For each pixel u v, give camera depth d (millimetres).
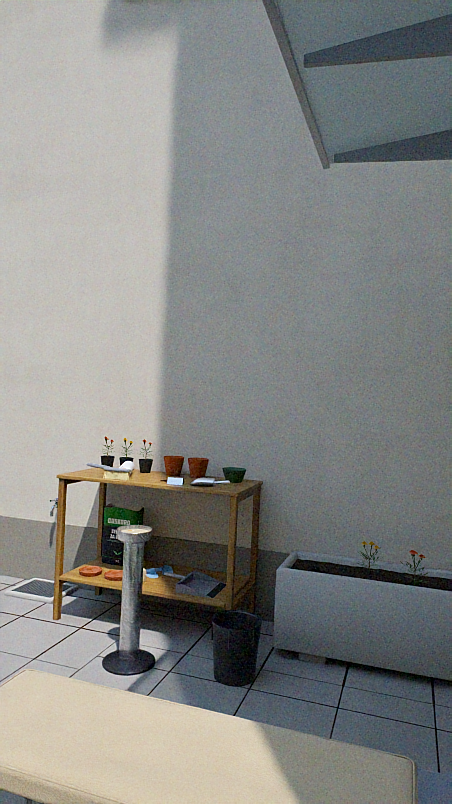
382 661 2662
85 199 3738
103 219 3693
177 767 1319
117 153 3665
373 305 3139
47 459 3812
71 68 3783
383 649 2661
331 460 3204
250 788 1251
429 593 2598
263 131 3352
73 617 3223
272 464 3313
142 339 3593
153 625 3161
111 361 3663
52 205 3820
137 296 3608
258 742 1415
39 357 3841
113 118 3677
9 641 2876
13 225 3921
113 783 1245
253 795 1224
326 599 2748
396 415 3093
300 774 1311
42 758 1312
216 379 3430
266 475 3324
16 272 3909
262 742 1416
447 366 3013
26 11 3905
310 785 1276
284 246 3304
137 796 1211
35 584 3660
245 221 3382
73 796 1232
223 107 3434
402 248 3092
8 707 1525
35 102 3873
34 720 1461
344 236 3194
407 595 2629
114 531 3408
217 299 3434
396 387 3095
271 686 2542
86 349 3724
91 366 3710
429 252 3048
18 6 3927
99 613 3299
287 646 2807
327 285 3221
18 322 3899
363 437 3149
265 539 3322
